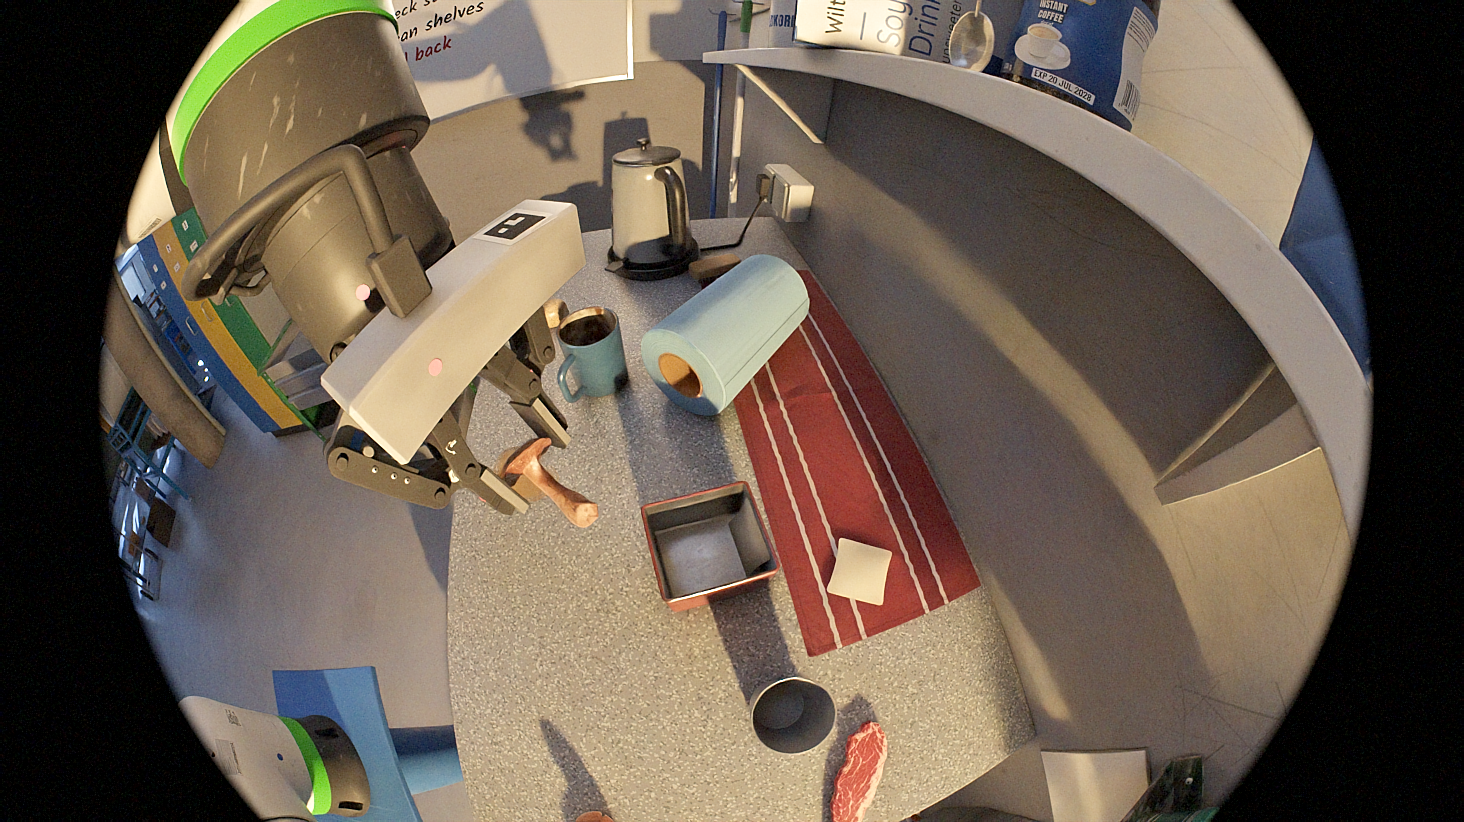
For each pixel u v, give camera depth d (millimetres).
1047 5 62
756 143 881
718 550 360
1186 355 123
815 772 220
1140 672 123
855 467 433
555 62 892
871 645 303
